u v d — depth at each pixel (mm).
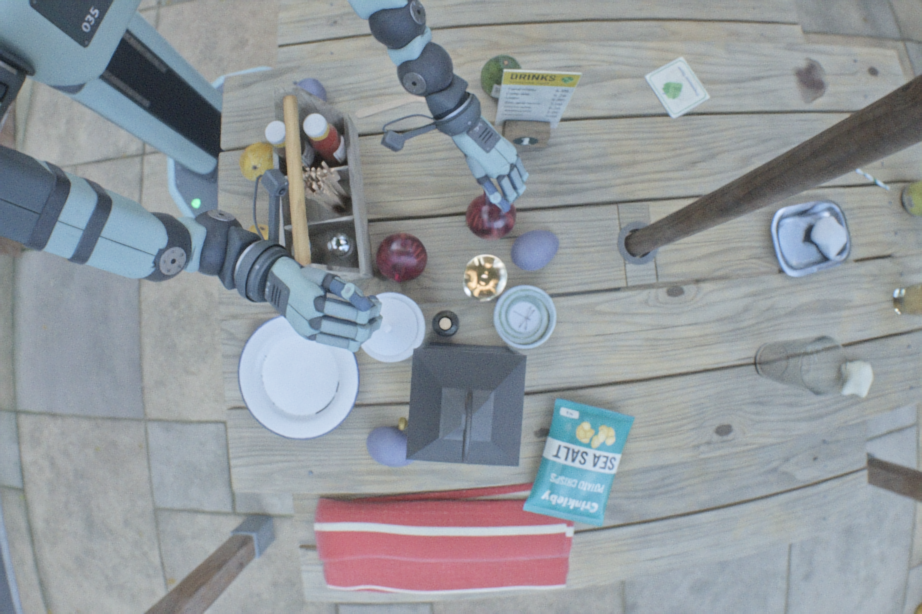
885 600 1310
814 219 827
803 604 1341
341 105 894
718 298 817
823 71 878
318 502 1043
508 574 1007
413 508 1025
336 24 1252
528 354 815
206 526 1472
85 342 1582
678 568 1007
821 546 1376
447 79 633
